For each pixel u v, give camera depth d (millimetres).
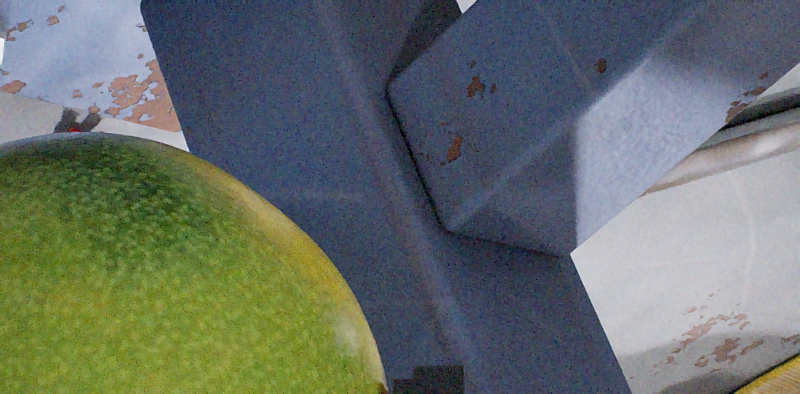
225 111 375
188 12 386
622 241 547
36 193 207
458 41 345
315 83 360
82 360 197
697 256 567
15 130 428
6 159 214
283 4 369
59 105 426
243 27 375
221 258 207
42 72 407
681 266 568
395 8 377
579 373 345
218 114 376
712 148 511
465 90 343
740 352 624
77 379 196
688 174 516
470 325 332
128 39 408
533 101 332
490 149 337
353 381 213
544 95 331
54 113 427
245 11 375
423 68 350
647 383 621
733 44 324
